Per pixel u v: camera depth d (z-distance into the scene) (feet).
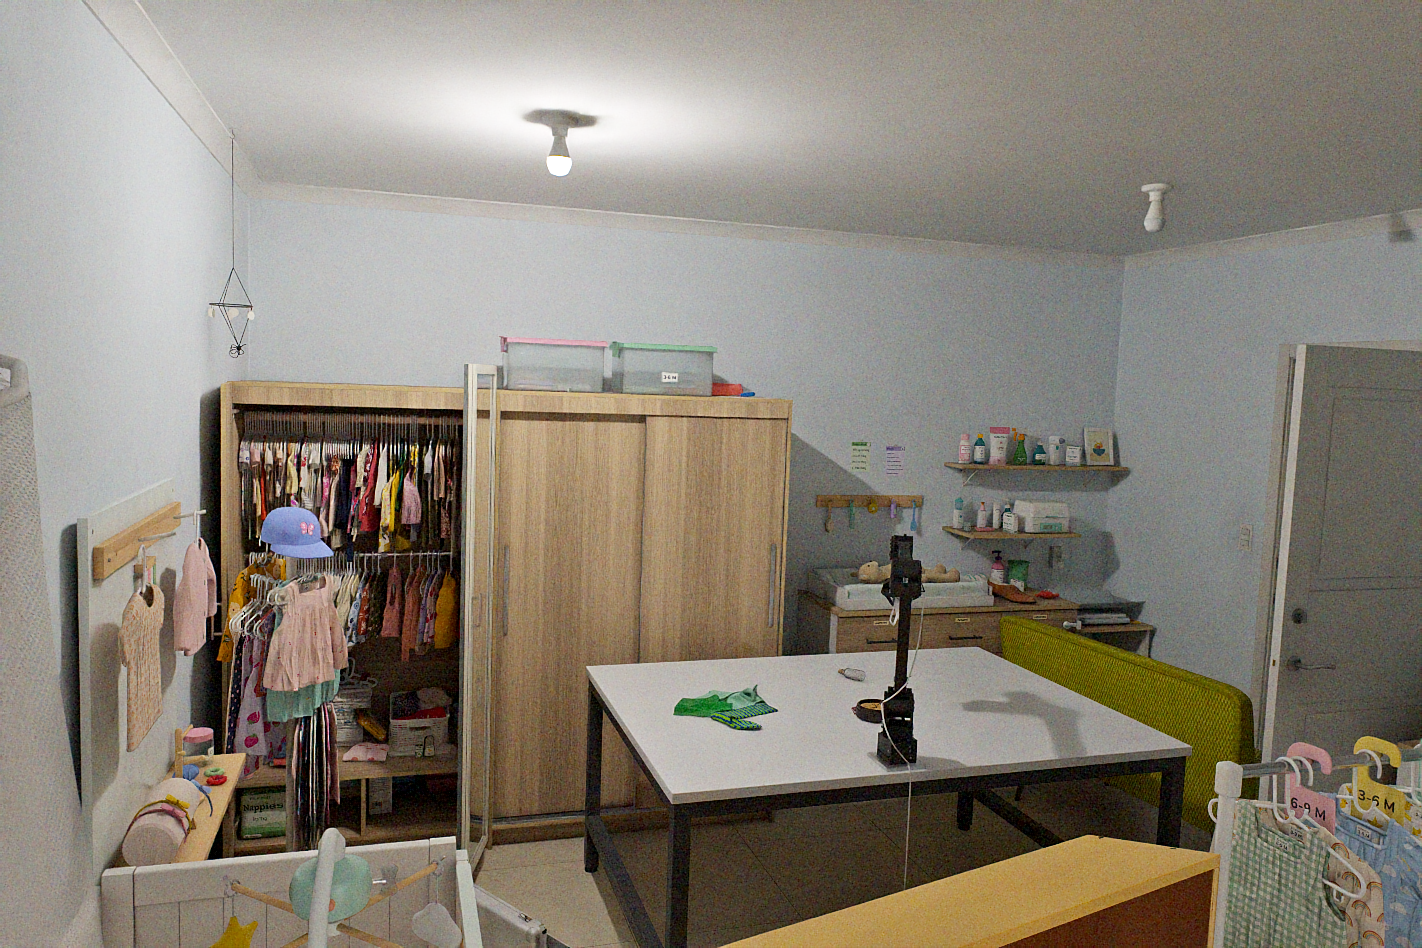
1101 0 6.283
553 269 14.785
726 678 12.159
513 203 14.336
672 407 13.209
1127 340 17.596
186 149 9.567
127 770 7.169
